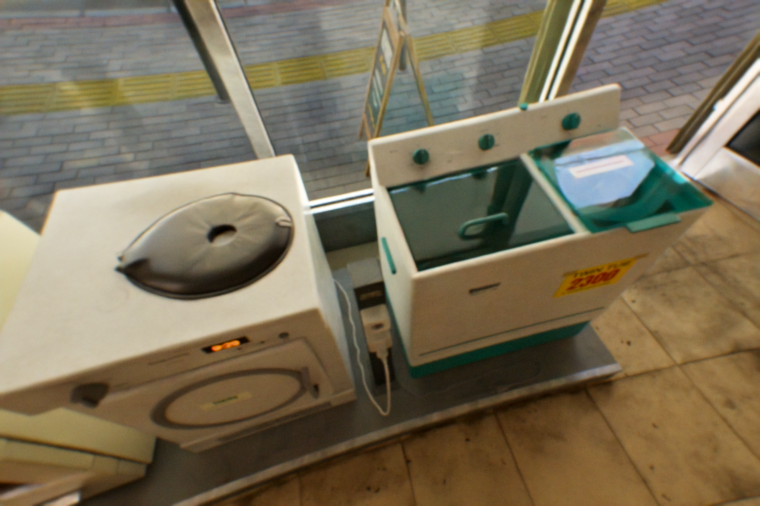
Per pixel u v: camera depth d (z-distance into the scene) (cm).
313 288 83.0
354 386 146.2
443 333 118.3
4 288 100.4
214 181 105.2
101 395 79.6
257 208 94.9
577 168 104.4
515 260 92.0
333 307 128.1
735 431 150.8
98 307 82.6
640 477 142.1
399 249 94.0
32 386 74.0
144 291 84.5
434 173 108.2
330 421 145.6
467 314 111.2
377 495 140.1
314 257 99.3
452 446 148.0
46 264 90.0
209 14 108.4
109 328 79.6
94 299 83.9
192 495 135.3
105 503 136.3
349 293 179.1
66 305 83.3
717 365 164.6
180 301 82.5
